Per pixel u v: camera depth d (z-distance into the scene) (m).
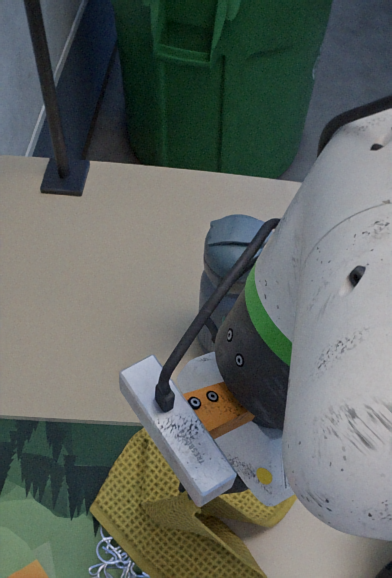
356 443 0.212
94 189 0.968
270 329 0.372
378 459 0.210
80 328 0.867
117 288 0.893
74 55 1.793
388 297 0.228
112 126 2.107
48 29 1.540
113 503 0.751
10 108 1.375
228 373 0.414
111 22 2.190
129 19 1.499
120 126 2.106
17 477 0.779
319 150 0.364
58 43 1.641
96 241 0.927
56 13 1.581
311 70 1.672
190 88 1.604
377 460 0.210
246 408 0.412
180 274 0.902
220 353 0.423
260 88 1.600
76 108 1.905
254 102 1.640
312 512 0.240
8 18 1.271
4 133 1.365
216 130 1.721
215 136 1.741
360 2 2.417
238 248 0.654
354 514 0.224
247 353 0.395
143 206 0.953
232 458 0.482
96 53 2.045
